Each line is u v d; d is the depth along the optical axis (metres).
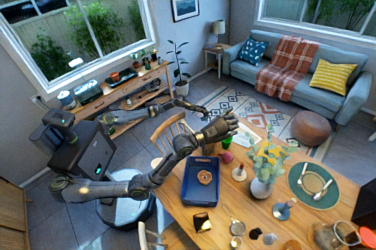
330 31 2.035
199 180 0.963
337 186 0.823
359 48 1.827
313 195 0.811
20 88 1.480
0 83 1.344
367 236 0.552
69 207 1.683
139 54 2.245
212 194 0.917
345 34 1.918
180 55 2.766
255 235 0.697
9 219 1.258
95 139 0.956
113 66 2.077
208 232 0.782
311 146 1.853
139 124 2.528
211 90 2.924
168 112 2.640
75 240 1.431
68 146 0.869
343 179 0.849
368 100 2.028
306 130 1.727
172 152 0.658
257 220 0.787
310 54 2.088
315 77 1.973
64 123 0.731
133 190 0.714
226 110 0.679
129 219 1.316
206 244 0.743
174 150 0.661
